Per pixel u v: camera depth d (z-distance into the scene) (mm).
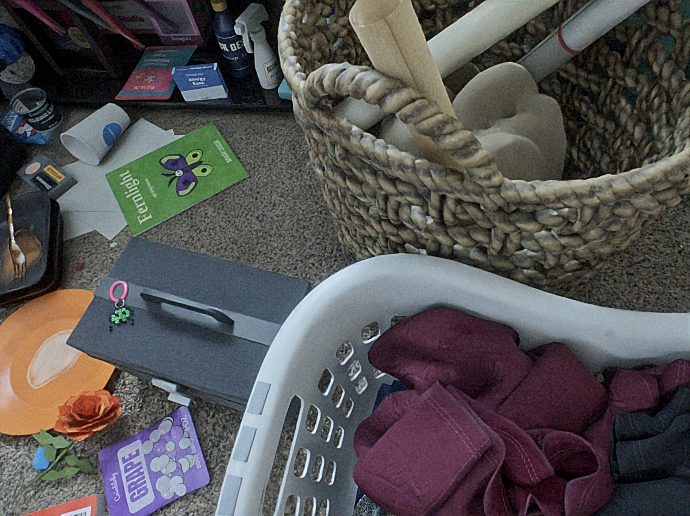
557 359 423
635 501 373
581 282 636
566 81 967
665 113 593
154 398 760
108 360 642
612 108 691
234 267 650
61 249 913
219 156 1007
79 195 992
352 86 333
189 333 606
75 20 972
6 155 1002
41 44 1054
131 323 621
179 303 587
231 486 382
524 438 390
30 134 1063
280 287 628
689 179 396
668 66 579
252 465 391
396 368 502
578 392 414
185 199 955
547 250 433
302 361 454
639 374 425
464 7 754
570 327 430
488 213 393
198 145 1029
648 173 353
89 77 1113
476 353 432
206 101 1035
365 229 558
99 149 994
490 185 355
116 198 973
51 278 841
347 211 563
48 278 848
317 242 882
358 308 498
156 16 868
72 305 846
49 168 1010
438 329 468
